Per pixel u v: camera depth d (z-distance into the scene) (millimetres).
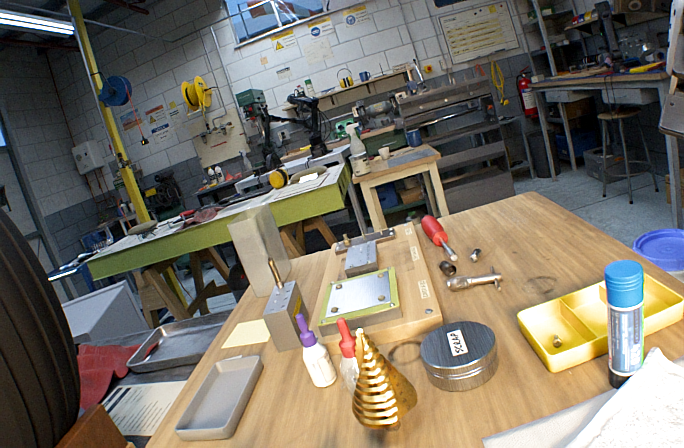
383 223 2557
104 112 2511
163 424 366
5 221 332
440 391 308
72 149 4115
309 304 554
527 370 293
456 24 3647
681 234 1382
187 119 4124
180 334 775
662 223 1988
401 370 352
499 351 329
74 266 2265
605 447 194
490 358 295
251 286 697
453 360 299
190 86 3755
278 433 316
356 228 3121
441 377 301
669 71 293
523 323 323
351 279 507
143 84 4058
